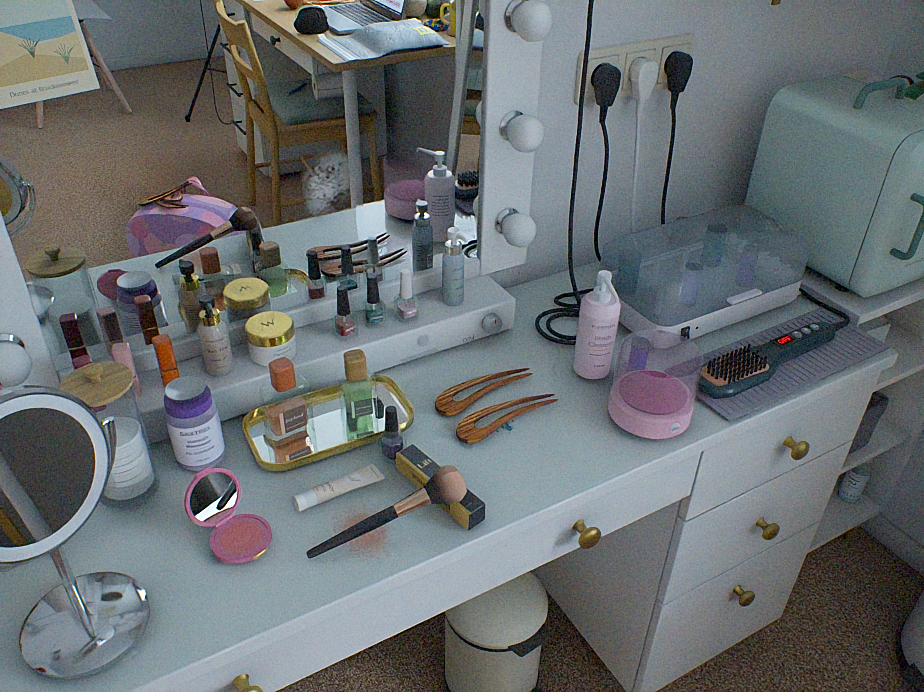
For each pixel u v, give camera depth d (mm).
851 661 1621
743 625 1486
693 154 1407
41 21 776
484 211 1165
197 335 1038
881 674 1599
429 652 1618
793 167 1301
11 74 786
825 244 1289
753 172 1375
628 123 1293
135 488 907
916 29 1481
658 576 1242
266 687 853
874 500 1802
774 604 1512
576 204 1328
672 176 1409
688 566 1230
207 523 870
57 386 972
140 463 900
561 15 1124
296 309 1092
